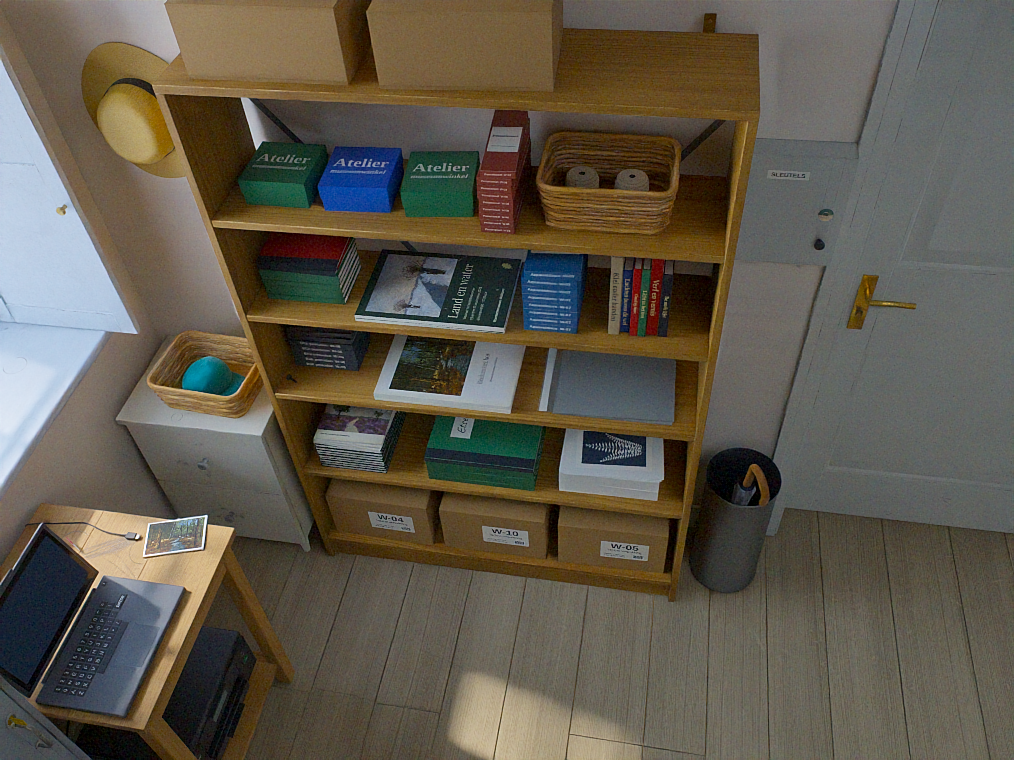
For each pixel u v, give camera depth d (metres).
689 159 2.064
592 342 2.131
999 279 2.280
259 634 2.568
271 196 2.051
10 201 2.257
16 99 2.005
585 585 2.986
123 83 2.136
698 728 2.643
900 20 1.731
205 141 1.991
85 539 2.262
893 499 3.001
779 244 2.113
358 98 1.735
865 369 2.607
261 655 2.749
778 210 2.044
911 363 2.556
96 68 2.163
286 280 2.250
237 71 1.775
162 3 2.015
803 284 2.270
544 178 1.931
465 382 2.439
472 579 3.026
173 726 2.400
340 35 1.687
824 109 1.914
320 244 2.242
